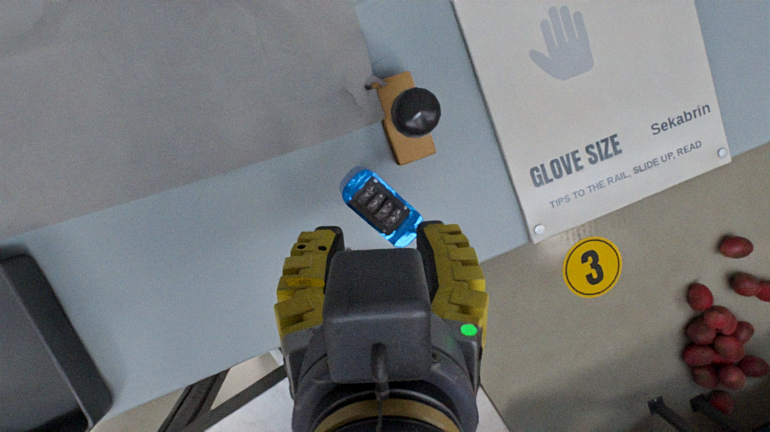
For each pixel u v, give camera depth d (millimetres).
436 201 307
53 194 275
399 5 285
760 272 1392
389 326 86
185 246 291
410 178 303
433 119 231
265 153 287
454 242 177
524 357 1336
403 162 283
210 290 297
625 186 316
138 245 287
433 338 111
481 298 141
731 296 1392
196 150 282
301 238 186
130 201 282
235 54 276
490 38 289
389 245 308
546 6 290
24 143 268
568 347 1349
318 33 280
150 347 298
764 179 1345
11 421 291
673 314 1376
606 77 302
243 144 285
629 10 298
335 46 282
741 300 1399
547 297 1316
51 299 279
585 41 297
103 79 269
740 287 1331
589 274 1320
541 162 306
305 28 279
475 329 124
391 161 299
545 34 293
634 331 1369
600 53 300
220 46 274
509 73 294
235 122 282
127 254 287
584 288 1325
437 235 184
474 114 301
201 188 287
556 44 295
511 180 308
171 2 267
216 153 283
